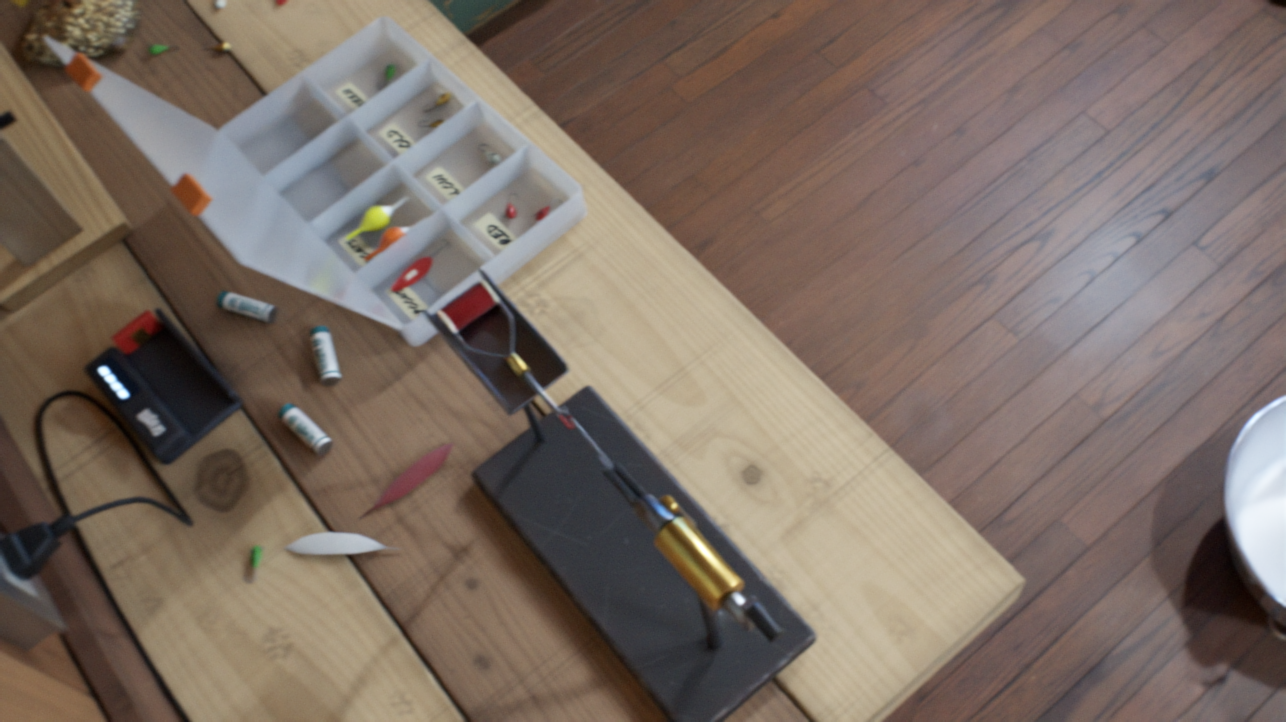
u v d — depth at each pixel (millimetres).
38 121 1107
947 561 845
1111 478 1740
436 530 895
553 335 963
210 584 892
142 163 1092
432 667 847
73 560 878
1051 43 2126
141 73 1145
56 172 1076
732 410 917
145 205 1068
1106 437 1770
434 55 1117
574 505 876
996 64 2116
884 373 1855
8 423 975
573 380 942
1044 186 1986
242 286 1016
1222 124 2010
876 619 831
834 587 845
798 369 928
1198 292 1867
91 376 961
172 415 938
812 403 913
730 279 1962
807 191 2029
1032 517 1725
